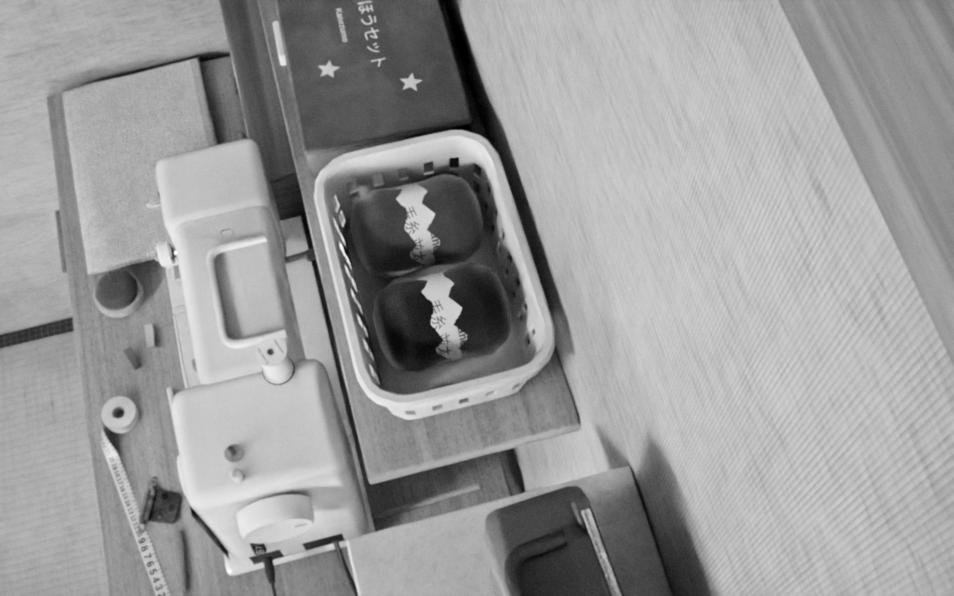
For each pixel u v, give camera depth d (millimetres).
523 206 941
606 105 612
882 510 385
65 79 1651
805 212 390
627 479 759
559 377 930
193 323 1170
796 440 450
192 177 1240
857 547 414
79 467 2125
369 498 1385
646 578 731
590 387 843
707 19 437
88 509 2090
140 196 1556
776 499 491
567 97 696
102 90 1632
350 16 1015
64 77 1646
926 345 328
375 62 993
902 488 366
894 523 378
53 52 1595
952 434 325
